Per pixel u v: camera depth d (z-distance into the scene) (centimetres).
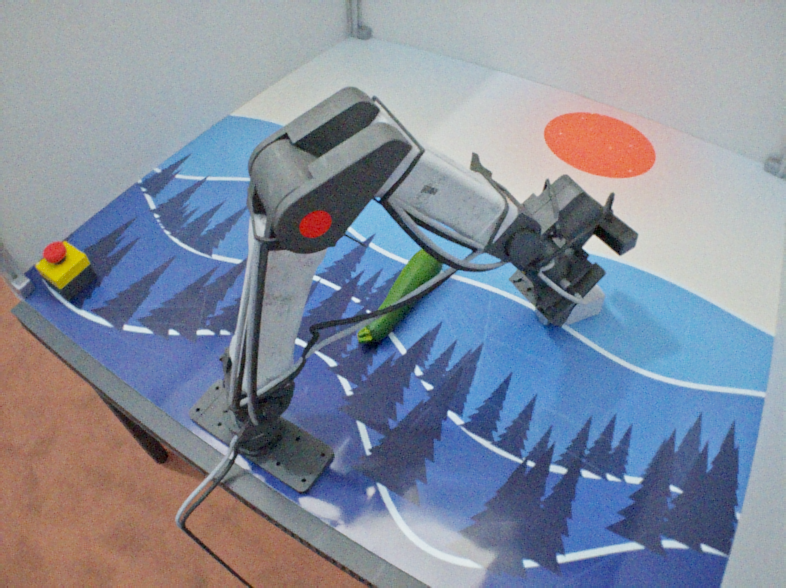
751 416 70.2
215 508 135.8
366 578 59.0
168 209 99.5
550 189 60.9
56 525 130.4
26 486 137.0
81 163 91.8
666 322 81.3
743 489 63.3
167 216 98.2
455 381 75.4
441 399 73.6
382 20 139.8
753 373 74.7
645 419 70.8
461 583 58.1
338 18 138.6
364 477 66.6
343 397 74.0
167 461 144.0
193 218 97.7
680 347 78.2
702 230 94.7
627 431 69.8
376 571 59.5
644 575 57.5
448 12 128.2
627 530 61.2
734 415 70.4
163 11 92.4
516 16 119.6
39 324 82.6
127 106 95.4
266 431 62.3
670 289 85.6
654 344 78.7
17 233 85.4
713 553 58.4
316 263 47.8
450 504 64.3
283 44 125.3
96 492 137.2
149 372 76.5
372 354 78.4
